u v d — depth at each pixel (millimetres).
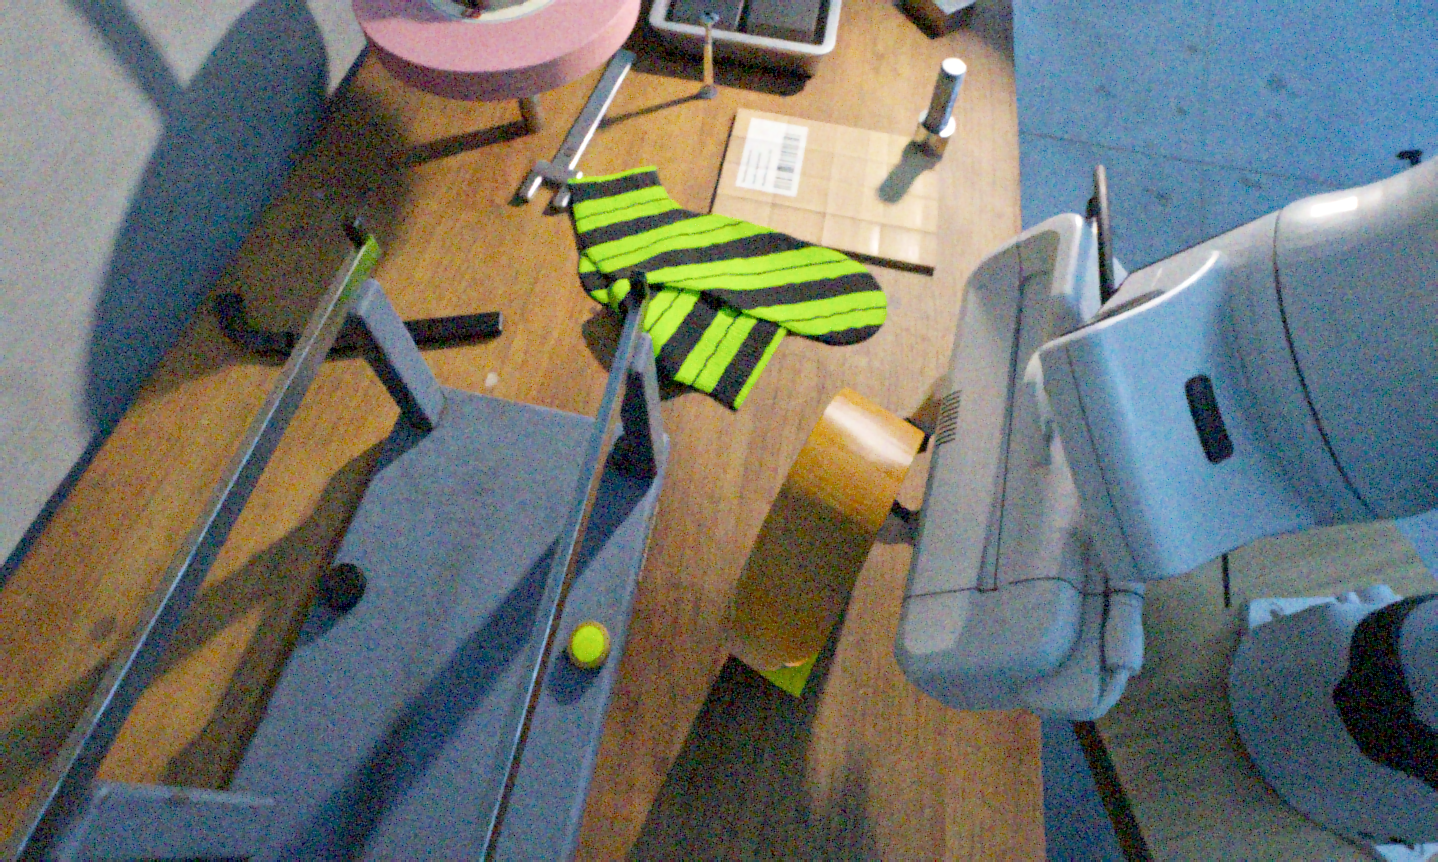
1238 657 570
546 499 378
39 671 358
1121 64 2017
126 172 427
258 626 371
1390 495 175
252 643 367
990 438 279
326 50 576
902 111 584
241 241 520
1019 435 270
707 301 472
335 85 592
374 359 337
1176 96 1956
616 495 381
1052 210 1729
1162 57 2039
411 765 315
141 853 238
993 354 303
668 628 378
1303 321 173
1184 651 577
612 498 380
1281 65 2036
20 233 376
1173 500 172
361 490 409
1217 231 1713
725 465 425
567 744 321
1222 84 1987
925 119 541
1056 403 184
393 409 436
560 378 450
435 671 335
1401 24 2146
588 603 352
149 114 435
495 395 443
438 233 505
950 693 254
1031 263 311
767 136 557
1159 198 1761
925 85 601
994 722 360
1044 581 225
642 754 348
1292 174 1818
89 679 357
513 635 344
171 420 427
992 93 599
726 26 588
